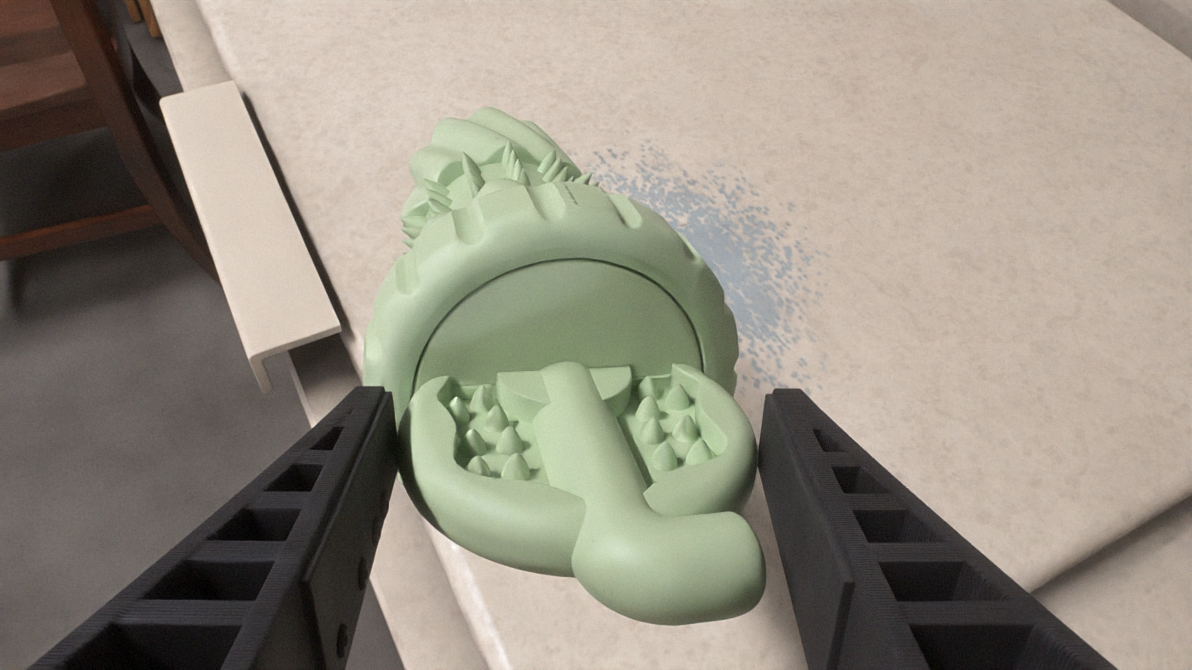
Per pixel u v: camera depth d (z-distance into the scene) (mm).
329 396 338
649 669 261
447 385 131
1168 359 343
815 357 334
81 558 1237
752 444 123
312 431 109
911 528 95
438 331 128
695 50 448
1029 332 347
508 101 415
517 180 161
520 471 116
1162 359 343
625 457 115
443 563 283
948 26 476
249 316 323
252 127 386
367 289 342
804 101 428
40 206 1641
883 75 445
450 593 294
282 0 456
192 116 388
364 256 352
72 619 1185
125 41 1309
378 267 349
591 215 126
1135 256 377
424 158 196
